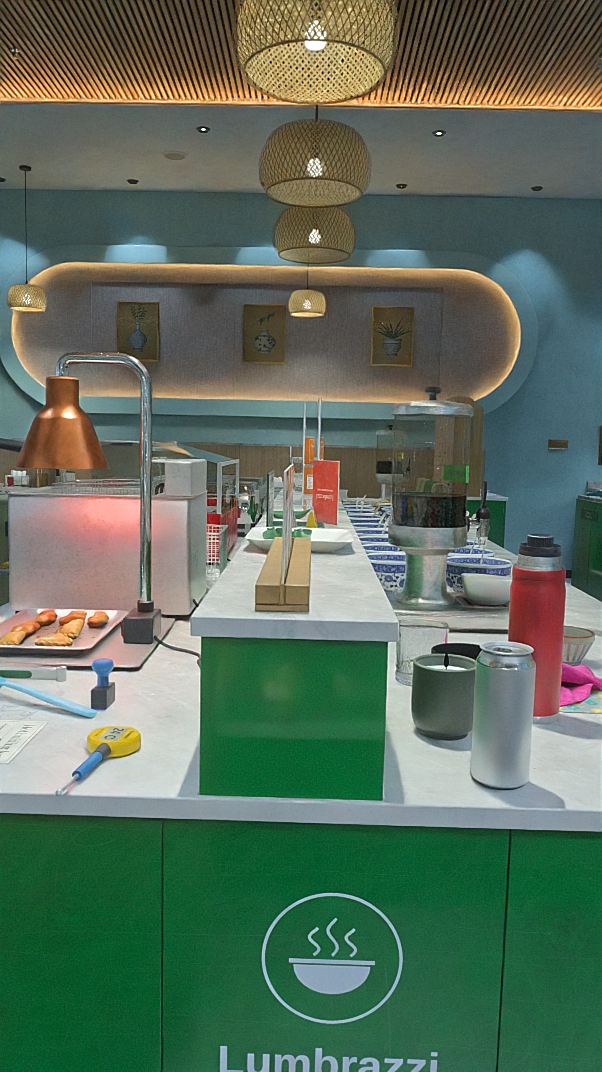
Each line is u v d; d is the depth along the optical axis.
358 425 7.616
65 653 1.406
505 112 5.499
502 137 5.943
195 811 0.887
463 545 1.758
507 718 0.906
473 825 0.882
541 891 0.897
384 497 5.048
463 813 0.881
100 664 1.165
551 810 0.879
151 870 0.904
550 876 0.895
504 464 7.628
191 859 0.902
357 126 5.802
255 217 7.424
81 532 1.730
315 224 4.557
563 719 1.171
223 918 0.909
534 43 4.692
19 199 7.449
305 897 0.904
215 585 1.051
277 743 0.883
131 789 0.903
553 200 7.353
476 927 0.904
